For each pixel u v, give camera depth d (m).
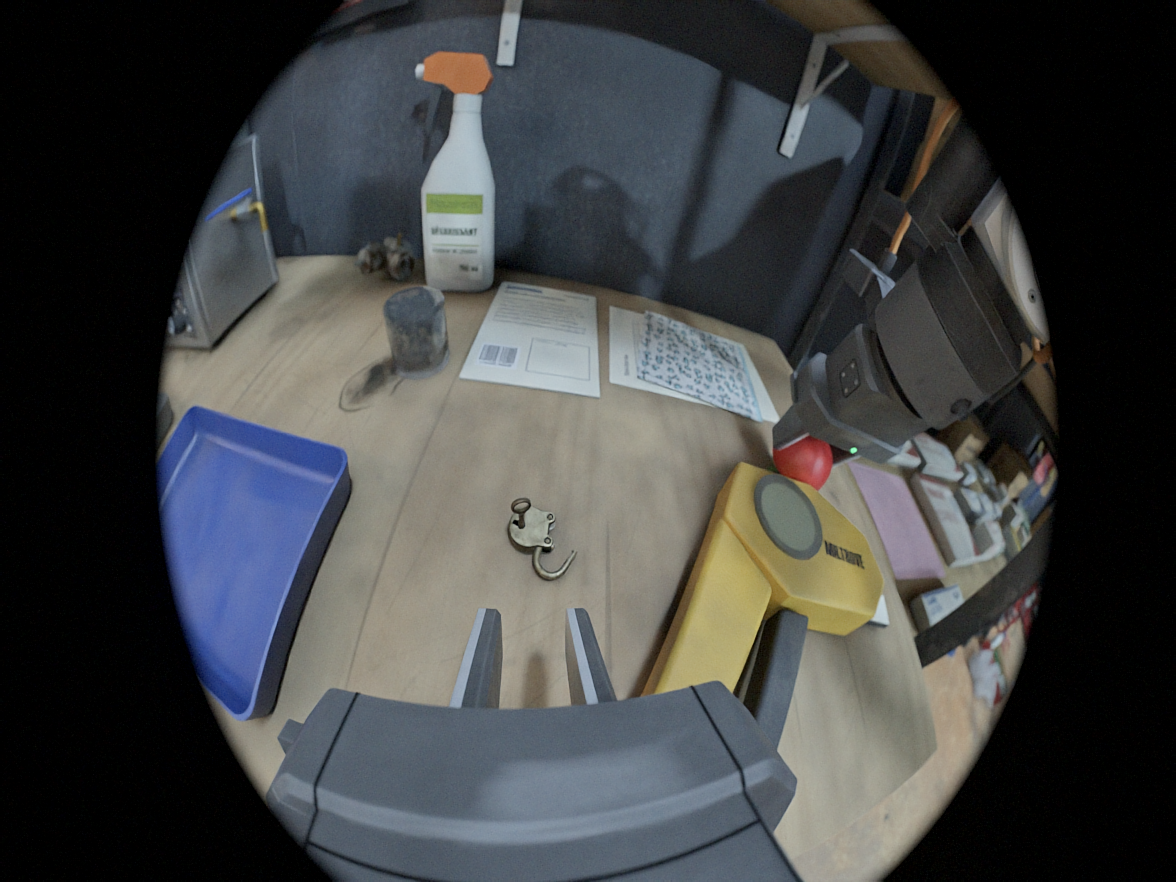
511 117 0.336
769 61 0.272
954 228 0.092
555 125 0.348
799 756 0.152
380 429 0.235
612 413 0.313
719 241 0.451
